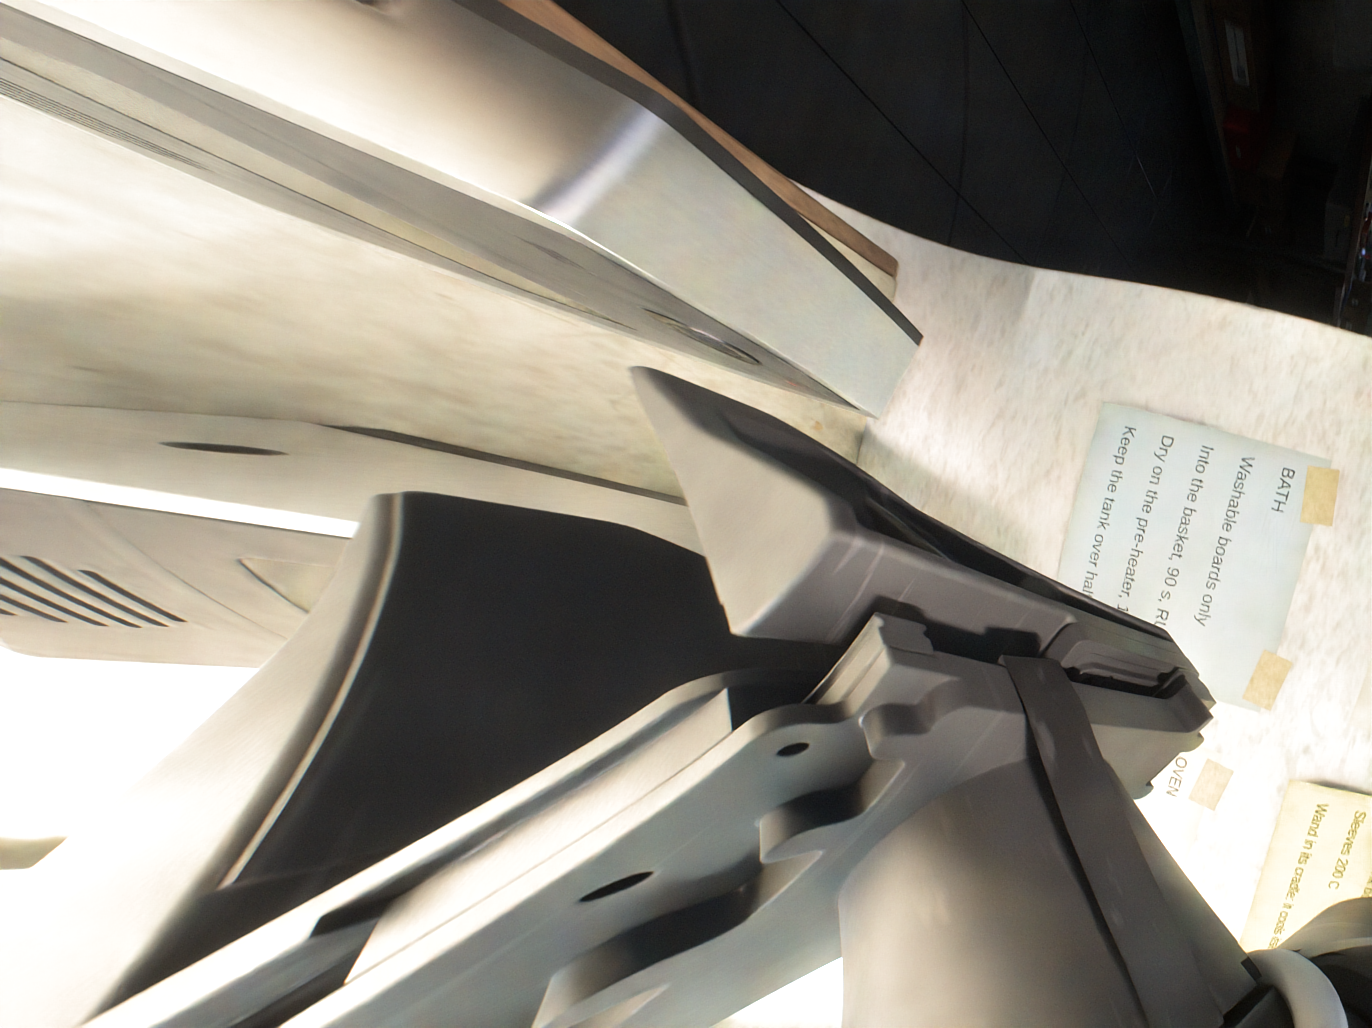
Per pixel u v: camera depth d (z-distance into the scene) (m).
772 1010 0.332
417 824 0.074
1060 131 1.345
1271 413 0.295
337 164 0.132
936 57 1.028
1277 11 1.903
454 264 0.164
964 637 0.091
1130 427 0.291
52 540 0.158
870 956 0.069
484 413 0.197
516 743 0.080
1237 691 0.307
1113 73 1.499
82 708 0.186
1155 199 2.015
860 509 0.099
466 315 0.192
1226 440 0.294
